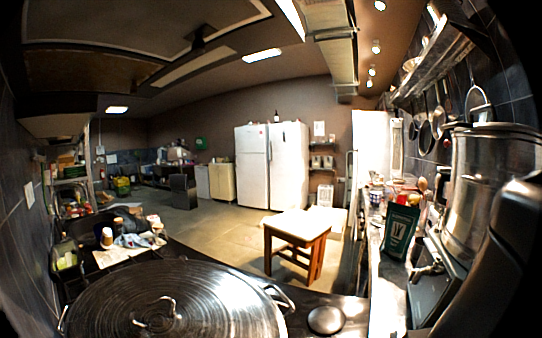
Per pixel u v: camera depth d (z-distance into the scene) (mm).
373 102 2792
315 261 1393
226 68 2984
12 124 131
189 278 310
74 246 475
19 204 173
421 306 199
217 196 4216
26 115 181
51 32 73
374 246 624
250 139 3494
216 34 263
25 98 161
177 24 211
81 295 172
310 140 3579
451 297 117
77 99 343
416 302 231
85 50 175
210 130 4929
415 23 617
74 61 190
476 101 305
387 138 2057
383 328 236
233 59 371
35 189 378
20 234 136
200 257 634
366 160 2266
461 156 188
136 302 212
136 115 5850
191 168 5561
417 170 1262
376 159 2186
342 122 3185
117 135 5715
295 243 1344
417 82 812
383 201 1167
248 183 3659
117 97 3453
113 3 108
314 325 300
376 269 477
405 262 459
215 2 173
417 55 851
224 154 4777
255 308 239
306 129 3366
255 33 264
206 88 4056
